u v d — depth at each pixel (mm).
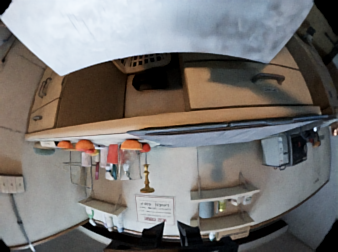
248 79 249
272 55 142
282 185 628
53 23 70
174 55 1034
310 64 285
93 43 137
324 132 504
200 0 82
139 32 135
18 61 301
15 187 260
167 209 822
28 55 380
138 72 956
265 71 241
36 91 549
